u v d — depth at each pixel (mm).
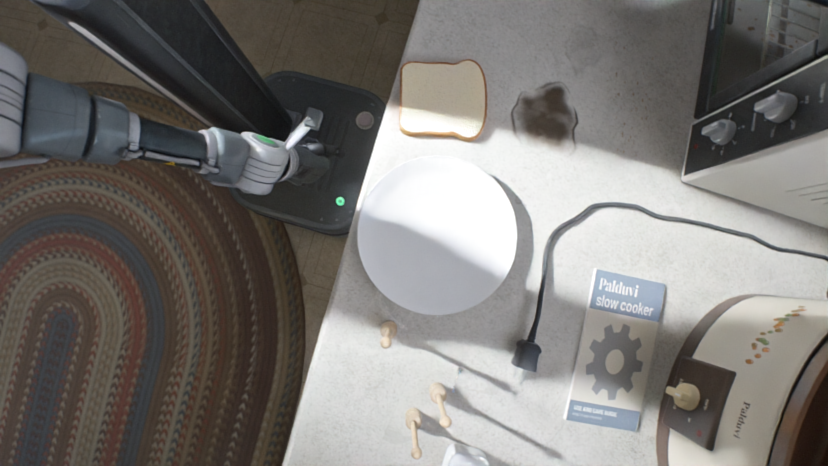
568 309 506
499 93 521
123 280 1239
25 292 1237
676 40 526
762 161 377
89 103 366
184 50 521
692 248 510
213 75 607
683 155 517
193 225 1249
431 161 498
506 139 518
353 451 497
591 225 512
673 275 508
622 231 511
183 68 532
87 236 1247
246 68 697
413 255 504
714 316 469
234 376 1223
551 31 526
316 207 1014
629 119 520
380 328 505
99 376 1222
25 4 1300
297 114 1020
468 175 501
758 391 355
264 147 529
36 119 334
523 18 527
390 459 496
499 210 499
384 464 496
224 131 507
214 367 1225
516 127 519
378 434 498
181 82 547
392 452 496
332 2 1296
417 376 502
